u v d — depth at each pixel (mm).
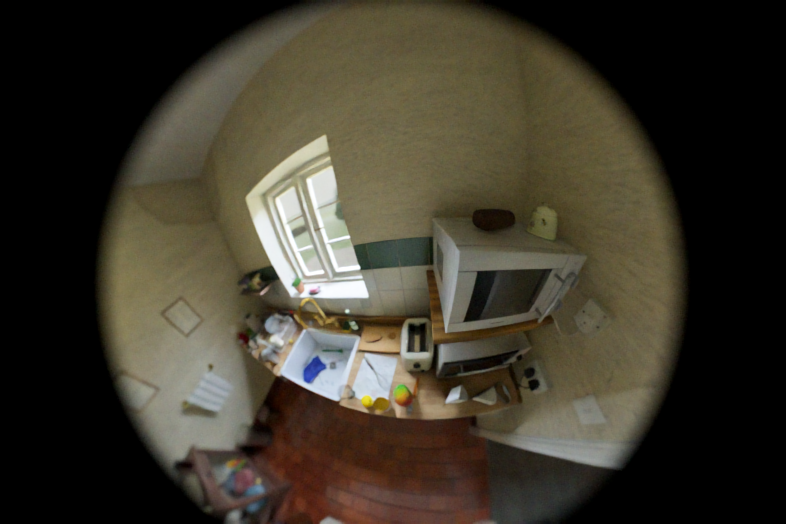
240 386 633
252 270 903
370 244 632
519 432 218
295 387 1193
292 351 802
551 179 179
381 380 609
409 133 303
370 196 491
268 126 217
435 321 412
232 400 471
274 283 946
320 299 947
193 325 355
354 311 963
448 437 652
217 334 580
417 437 712
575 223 149
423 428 783
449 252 281
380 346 777
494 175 337
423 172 402
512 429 267
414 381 579
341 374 851
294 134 281
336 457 536
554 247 173
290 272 998
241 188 416
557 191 176
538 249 179
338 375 844
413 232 569
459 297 268
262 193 572
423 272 687
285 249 903
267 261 793
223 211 506
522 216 400
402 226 559
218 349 548
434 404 453
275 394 1035
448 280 314
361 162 397
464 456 448
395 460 534
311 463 430
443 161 358
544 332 305
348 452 597
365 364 703
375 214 539
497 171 322
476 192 406
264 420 603
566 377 146
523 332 401
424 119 254
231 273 821
